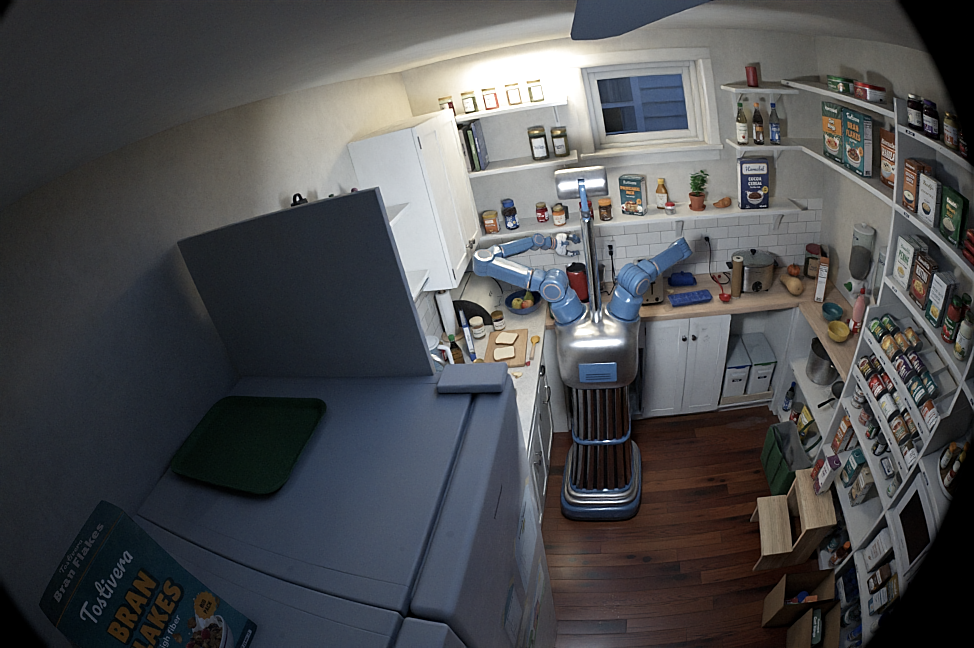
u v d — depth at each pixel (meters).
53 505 0.509
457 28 0.947
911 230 0.997
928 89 0.689
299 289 0.899
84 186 0.673
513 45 2.151
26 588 0.346
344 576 0.539
